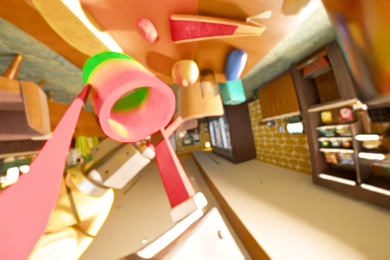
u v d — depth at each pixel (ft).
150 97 0.442
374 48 0.273
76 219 0.439
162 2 0.495
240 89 5.539
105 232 5.313
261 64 5.133
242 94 5.541
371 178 3.398
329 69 4.262
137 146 0.666
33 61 2.476
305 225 3.151
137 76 0.237
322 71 4.563
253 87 8.298
